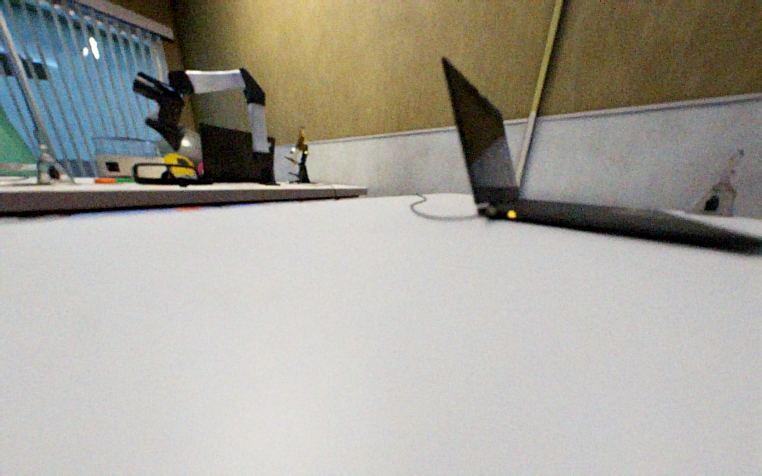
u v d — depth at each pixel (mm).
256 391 51
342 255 142
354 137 1306
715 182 582
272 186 917
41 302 80
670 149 615
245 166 1084
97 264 114
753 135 535
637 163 658
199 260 124
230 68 2064
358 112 1261
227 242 158
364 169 1316
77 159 2260
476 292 102
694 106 577
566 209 332
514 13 760
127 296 86
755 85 524
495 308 89
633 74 632
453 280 113
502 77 819
